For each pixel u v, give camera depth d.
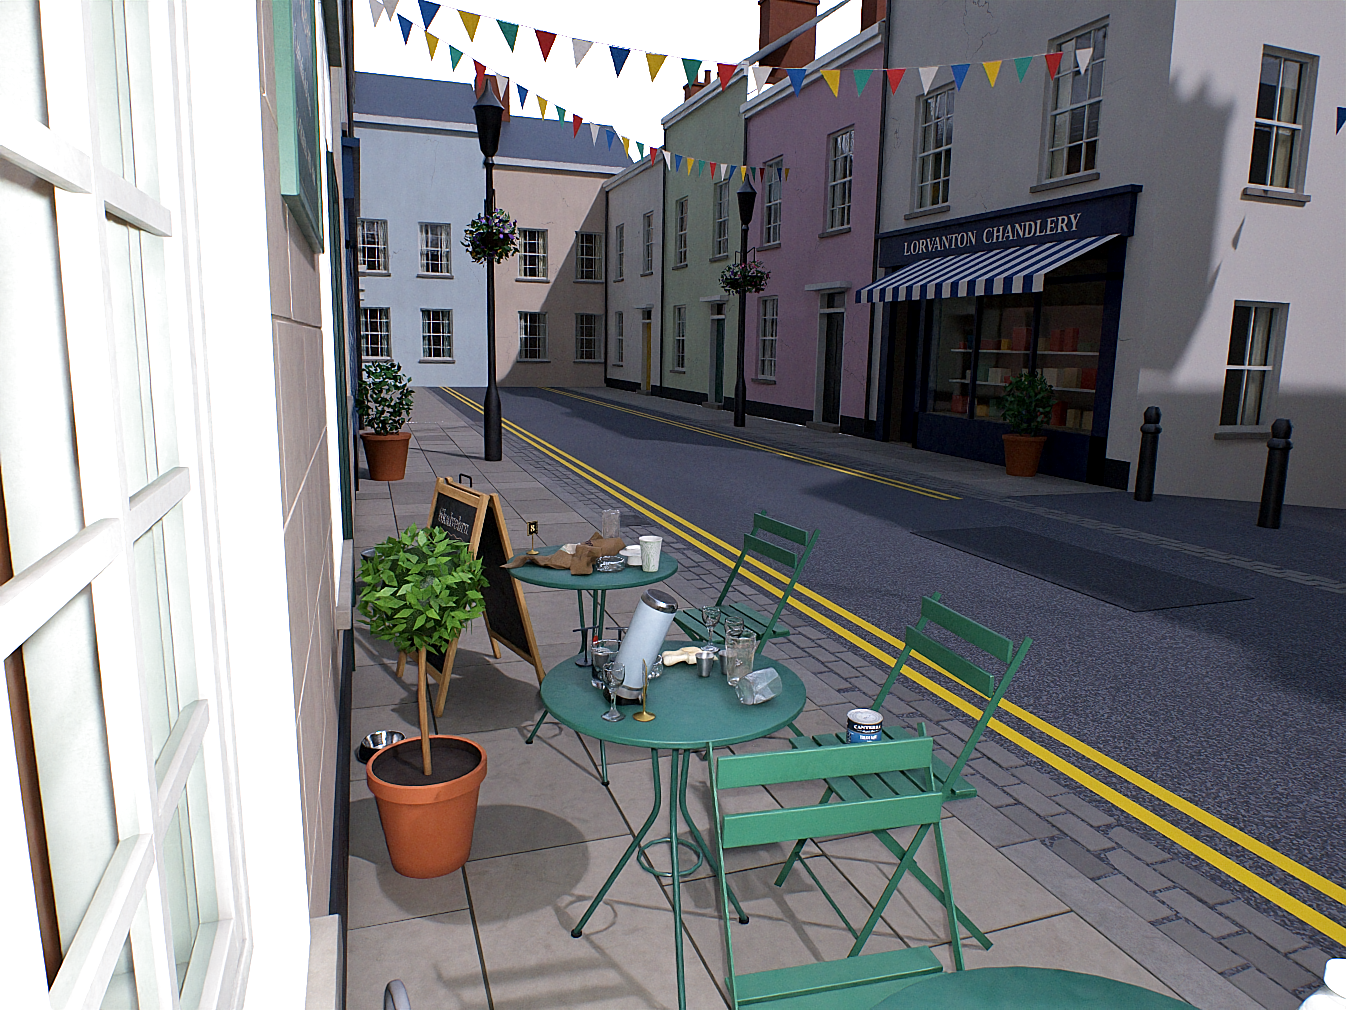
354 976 2.051
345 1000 1.929
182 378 1.003
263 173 1.123
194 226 1.027
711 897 2.389
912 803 1.478
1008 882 2.475
